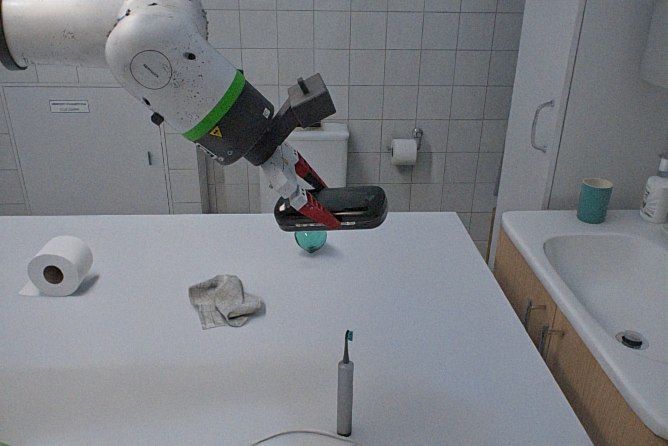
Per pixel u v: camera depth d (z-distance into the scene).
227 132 0.678
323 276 1.304
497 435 0.884
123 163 2.374
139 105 2.278
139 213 2.470
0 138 2.307
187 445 0.857
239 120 0.678
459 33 2.435
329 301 1.213
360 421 0.906
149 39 0.614
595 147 1.573
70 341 1.077
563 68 1.497
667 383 0.948
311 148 2.414
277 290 1.248
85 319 1.141
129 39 0.610
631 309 1.391
